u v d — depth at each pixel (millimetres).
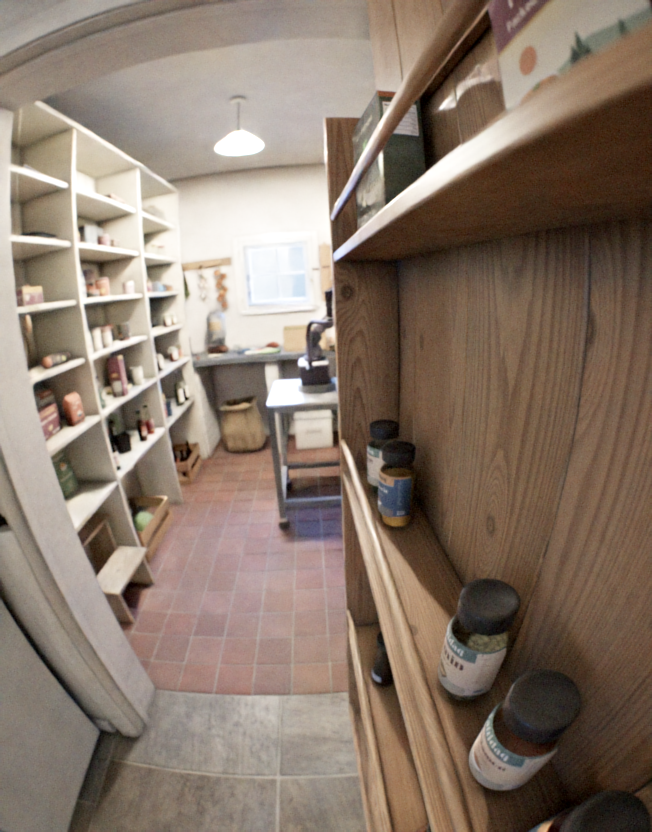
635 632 127
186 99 1548
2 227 644
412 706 232
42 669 835
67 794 693
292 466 2771
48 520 857
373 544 340
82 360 1523
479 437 305
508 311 237
